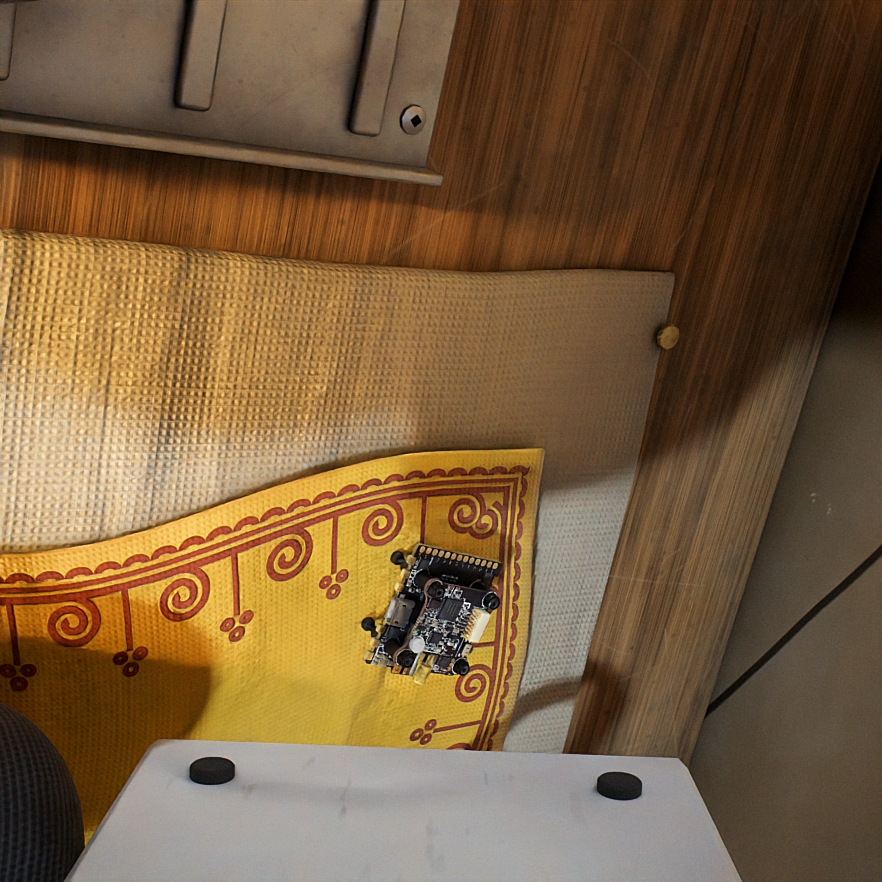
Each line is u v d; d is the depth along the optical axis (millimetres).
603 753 458
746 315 413
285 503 325
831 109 399
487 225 345
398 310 329
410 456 343
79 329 284
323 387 325
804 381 441
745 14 366
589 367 375
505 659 391
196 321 299
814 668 449
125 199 288
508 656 392
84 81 261
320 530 335
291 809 167
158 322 293
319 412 328
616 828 165
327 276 313
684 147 372
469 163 334
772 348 425
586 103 347
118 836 158
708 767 489
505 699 398
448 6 299
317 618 347
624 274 371
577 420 381
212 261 296
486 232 345
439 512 356
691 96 366
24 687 306
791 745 457
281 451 326
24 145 272
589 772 184
